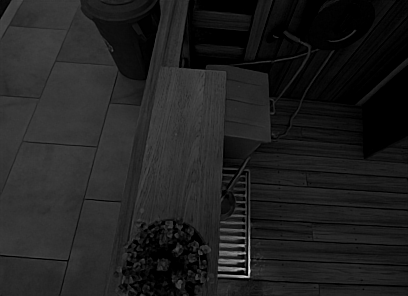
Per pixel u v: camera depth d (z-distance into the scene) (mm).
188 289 363
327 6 1171
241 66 1908
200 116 592
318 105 2254
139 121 903
